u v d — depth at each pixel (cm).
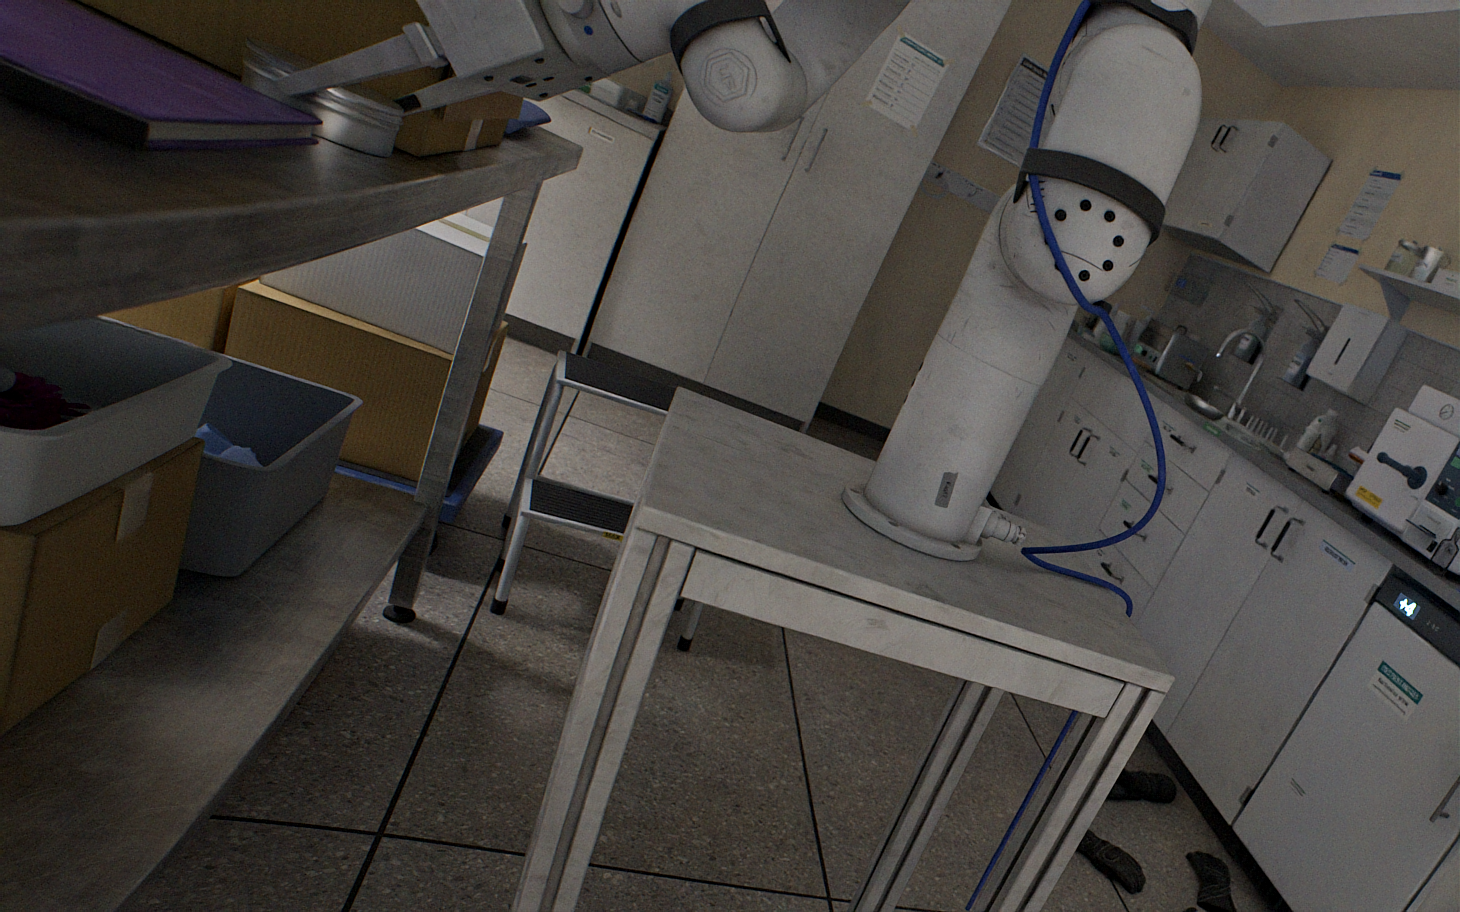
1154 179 60.1
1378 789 198.1
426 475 139.2
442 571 166.2
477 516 190.0
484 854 117.0
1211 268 430.8
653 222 301.8
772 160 309.4
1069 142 57.7
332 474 126.8
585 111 273.8
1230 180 378.6
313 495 121.4
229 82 52.4
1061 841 80.2
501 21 55.6
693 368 331.5
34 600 72.6
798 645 219.2
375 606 147.1
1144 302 456.7
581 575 193.1
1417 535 214.0
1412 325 313.8
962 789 201.1
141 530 84.4
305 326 139.6
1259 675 238.7
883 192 331.5
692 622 188.4
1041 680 71.3
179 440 87.1
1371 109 366.7
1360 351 313.7
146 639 90.6
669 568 55.6
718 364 335.0
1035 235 59.7
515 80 60.2
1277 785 222.5
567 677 160.4
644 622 56.5
